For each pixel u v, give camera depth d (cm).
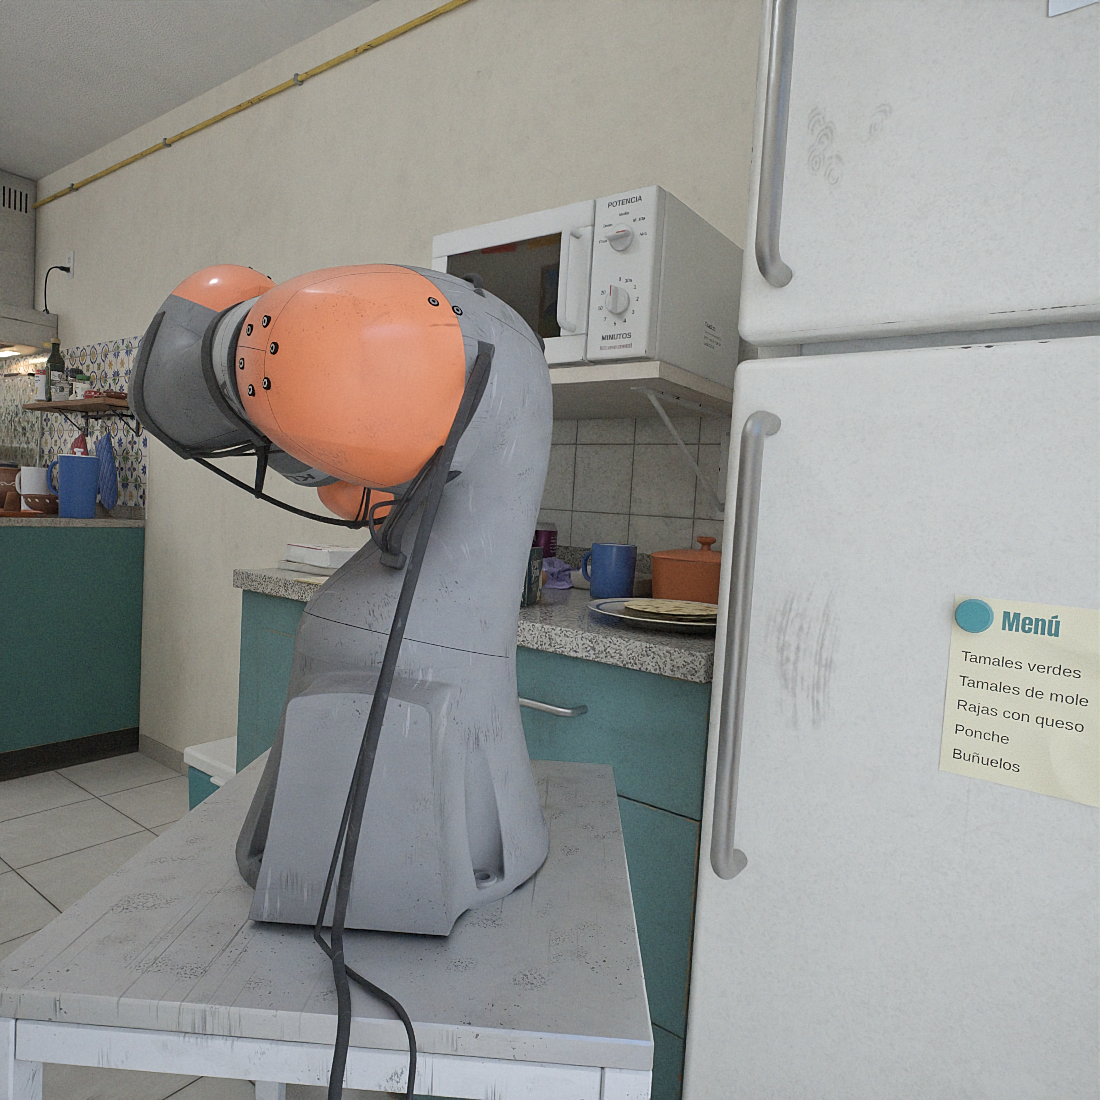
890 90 65.7
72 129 295.5
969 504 62.4
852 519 67.9
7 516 257.1
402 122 202.5
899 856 65.9
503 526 56.7
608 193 163.9
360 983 41.9
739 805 74.6
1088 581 57.6
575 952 46.4
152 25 225.0
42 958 42.8
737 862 72.7
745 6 145.0
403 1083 39.6
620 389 122.8
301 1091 133.0
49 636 266.8
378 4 207.8
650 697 93.2
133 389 80.2
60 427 336.1
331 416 47.7
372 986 41.4
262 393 49.1
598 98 165.2
